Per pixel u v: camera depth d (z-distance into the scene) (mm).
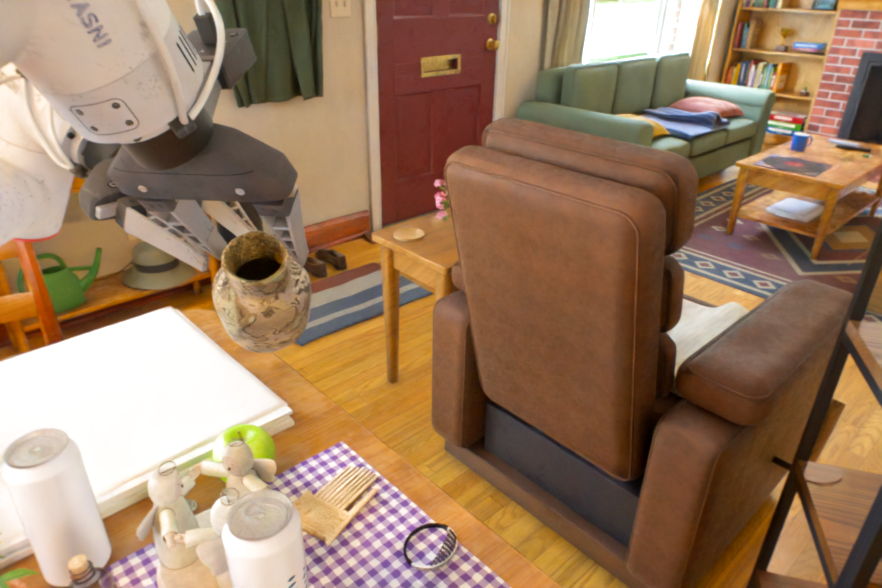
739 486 1346
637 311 1110
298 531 531
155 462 781
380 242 1985
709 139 3983
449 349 1699
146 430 835
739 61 5836
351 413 2103
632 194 1032
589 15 4100
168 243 491
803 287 1558
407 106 3446
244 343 504
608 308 1139
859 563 958
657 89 4466
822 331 1397
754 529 1684
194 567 658
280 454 834
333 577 664
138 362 979
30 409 871
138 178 398
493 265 1327
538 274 1235
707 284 3027
